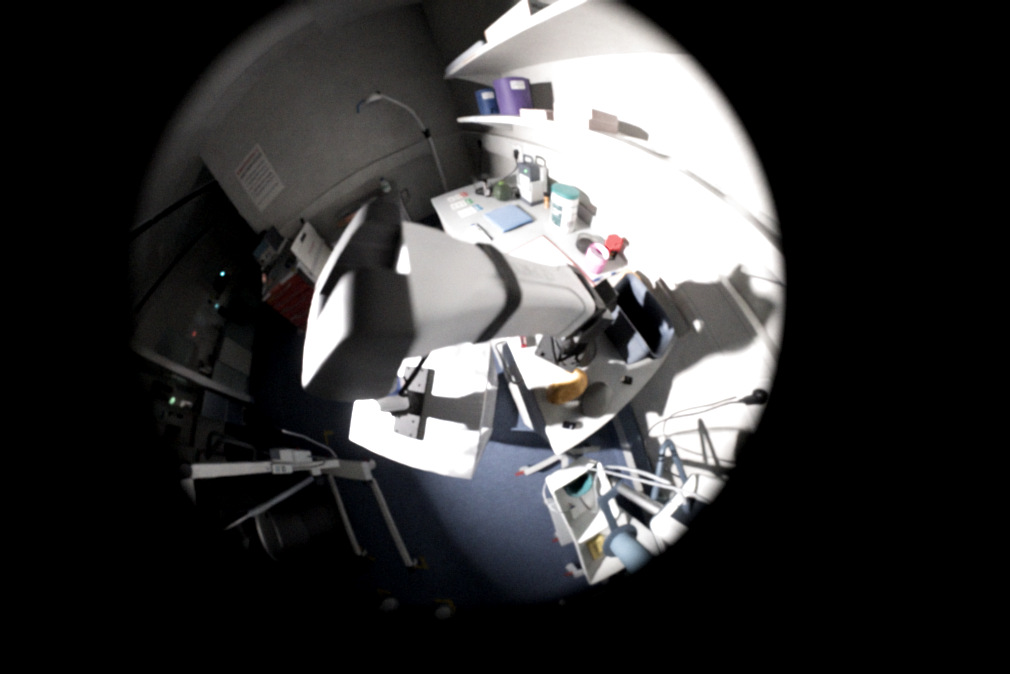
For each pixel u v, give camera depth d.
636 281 0.291
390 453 0.332
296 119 0.616
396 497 0.722
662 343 0.194
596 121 0.176
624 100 0.130
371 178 1.314
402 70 0.644
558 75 0.234
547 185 0.745
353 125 0.917
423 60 0.601
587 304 0.140
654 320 0.244
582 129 0.188
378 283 0.060
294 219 1.240
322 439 1.086
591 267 0.473
